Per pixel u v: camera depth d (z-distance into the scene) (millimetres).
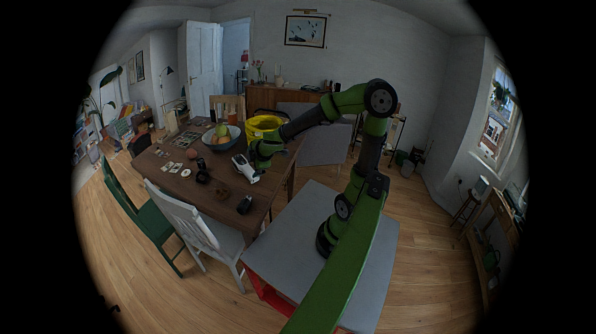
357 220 142
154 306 642
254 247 582
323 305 85
